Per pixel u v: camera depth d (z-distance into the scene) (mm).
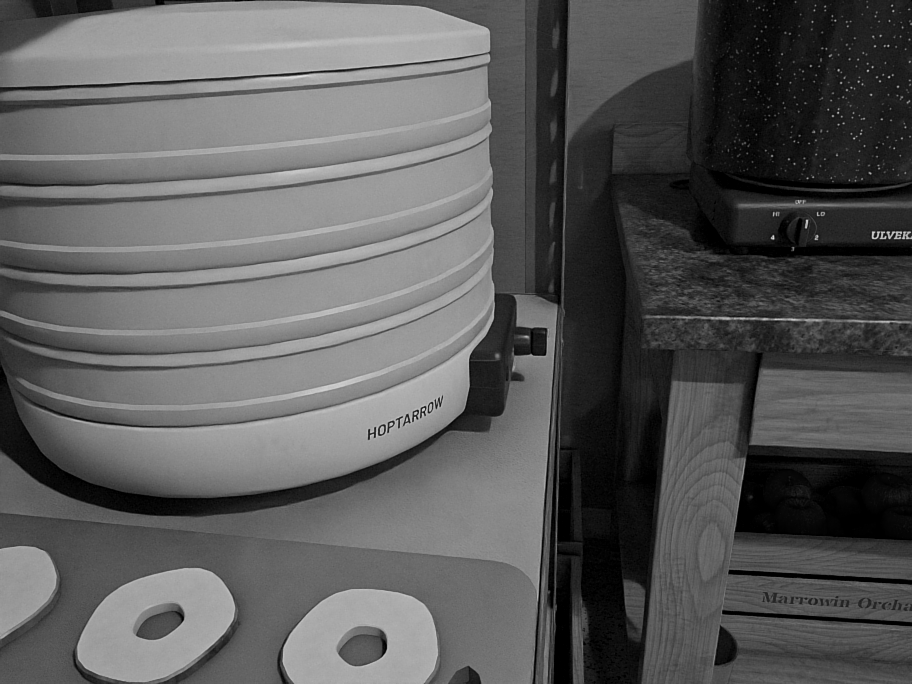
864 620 1159
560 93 622
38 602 319
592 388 1527
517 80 1292
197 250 323
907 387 701
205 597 320
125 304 336
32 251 333
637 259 849
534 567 354
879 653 1077
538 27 603
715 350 697
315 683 277
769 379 721
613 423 1554
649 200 1111
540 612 326
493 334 462
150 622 315
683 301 721
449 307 411
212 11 322
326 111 320
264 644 303
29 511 414
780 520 1128
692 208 1056
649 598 890
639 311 714
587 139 1315
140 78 292
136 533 371
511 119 1323
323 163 327
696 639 903
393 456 414
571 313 1463
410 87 344
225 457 369
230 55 294
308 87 312
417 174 363
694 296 732
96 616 311
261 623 313
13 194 323
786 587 1049
